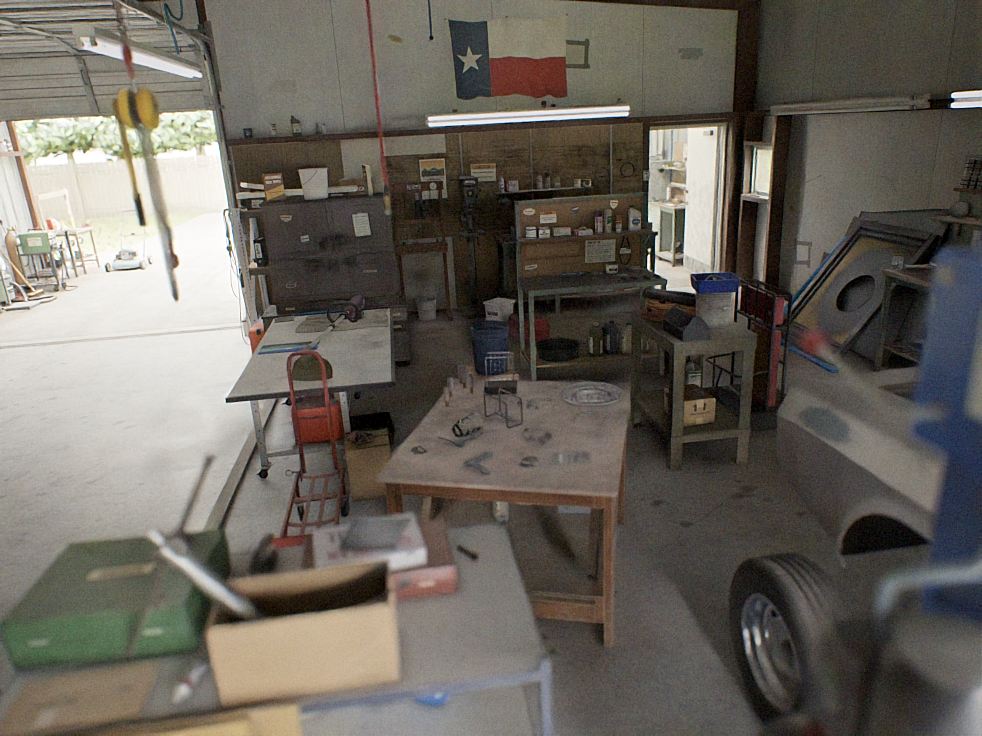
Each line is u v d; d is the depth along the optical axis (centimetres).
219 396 644.5
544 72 845.0
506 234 870.6
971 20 556.4
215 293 1079.6
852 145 713.7
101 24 649.5
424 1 812.6
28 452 547.4
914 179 632.4
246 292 771.7
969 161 564.2
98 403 643.7
